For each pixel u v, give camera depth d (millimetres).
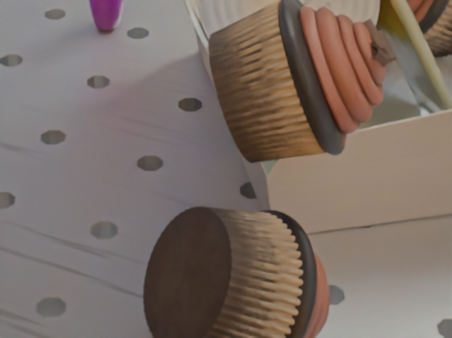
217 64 448
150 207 537
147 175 556
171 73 626
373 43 447
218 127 587
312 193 503
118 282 497
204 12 508
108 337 471
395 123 481
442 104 507
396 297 490
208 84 618
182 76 624
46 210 535
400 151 495
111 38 654
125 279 499
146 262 507
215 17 507
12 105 602
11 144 575
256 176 524
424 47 501
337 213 516
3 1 687
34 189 547
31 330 474
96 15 654
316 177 496
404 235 522
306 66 432
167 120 592
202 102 605
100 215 532
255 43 445
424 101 573
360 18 499
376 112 597
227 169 560
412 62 528
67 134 582
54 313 495
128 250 513
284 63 435
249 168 543
